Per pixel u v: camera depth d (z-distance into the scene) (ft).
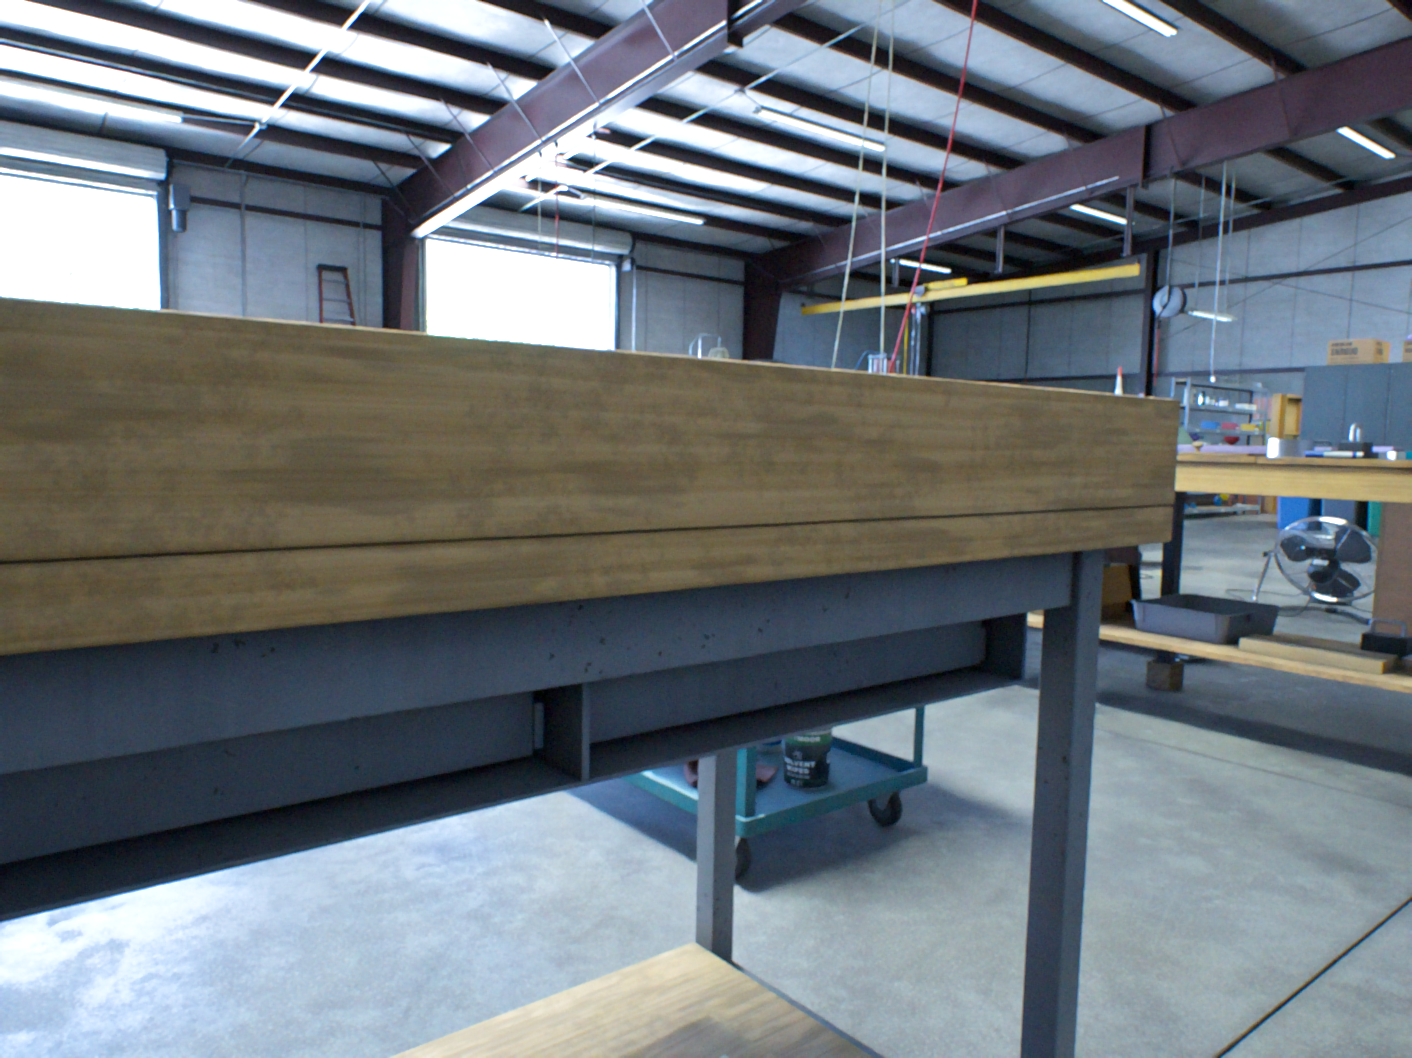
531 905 6.428
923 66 40.516
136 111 39.790
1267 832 7.930
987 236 64.520
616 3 34.364
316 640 1.650
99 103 38.969
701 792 4.608
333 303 51.585
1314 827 8.057
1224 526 40.364
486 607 1.672
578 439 1.751
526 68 38.821
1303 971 5.813
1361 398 38.868
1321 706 11.923
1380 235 57.076
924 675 3.240
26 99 40.324
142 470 1.330
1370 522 37.062
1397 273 56.573
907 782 7.571
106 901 6.359
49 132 41.828
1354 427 9.016
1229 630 10.620
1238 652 10.250
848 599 2.458
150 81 39.095
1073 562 3.091
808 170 52.186
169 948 5.800
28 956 5.680
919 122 46.363
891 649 2.982
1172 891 6.832
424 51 36.377
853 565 2.227
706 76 39.364
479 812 7.997
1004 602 2.876
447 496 1.606
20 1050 4.823
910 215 57.232
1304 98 41.210
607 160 49.802
